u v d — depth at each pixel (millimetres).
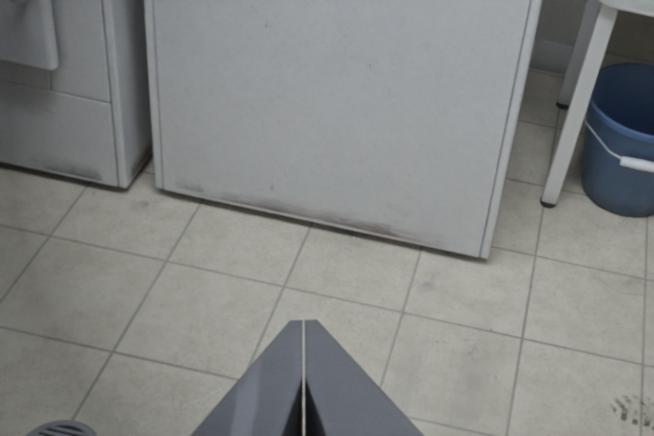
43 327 1747
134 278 1866
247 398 100
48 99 1912
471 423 1718
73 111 1920
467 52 1735
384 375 1772
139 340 1755
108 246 1919
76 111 1919
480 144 1845
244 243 1978
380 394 102
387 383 1759
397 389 1752
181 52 1826
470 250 2001
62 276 1844
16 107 1936
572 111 2043
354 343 1819
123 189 2050
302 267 1950
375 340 1832
